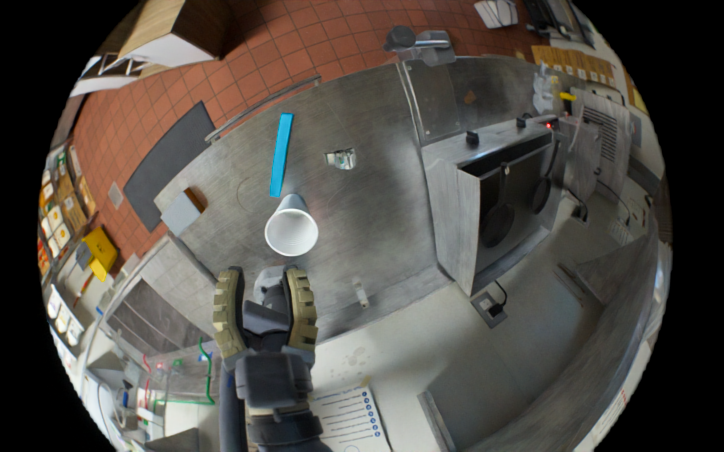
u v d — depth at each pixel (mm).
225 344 95
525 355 322
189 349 637
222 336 96
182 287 459
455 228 427
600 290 252
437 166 381
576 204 531
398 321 575
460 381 365
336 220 476
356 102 338
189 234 382
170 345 663
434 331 504
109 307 357
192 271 443
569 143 406
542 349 302
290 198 380
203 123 849
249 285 514
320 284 579
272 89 890
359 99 336
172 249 390
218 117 872
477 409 287
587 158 339
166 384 466
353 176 426
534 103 388
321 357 562
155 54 254
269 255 479
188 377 542
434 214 512
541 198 430
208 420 400
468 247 400
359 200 463
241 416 202
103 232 738
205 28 347
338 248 523
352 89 321
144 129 662
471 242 379
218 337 95
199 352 655
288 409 73
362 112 353
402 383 422
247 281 505
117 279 865
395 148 412
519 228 474
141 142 697
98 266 688
